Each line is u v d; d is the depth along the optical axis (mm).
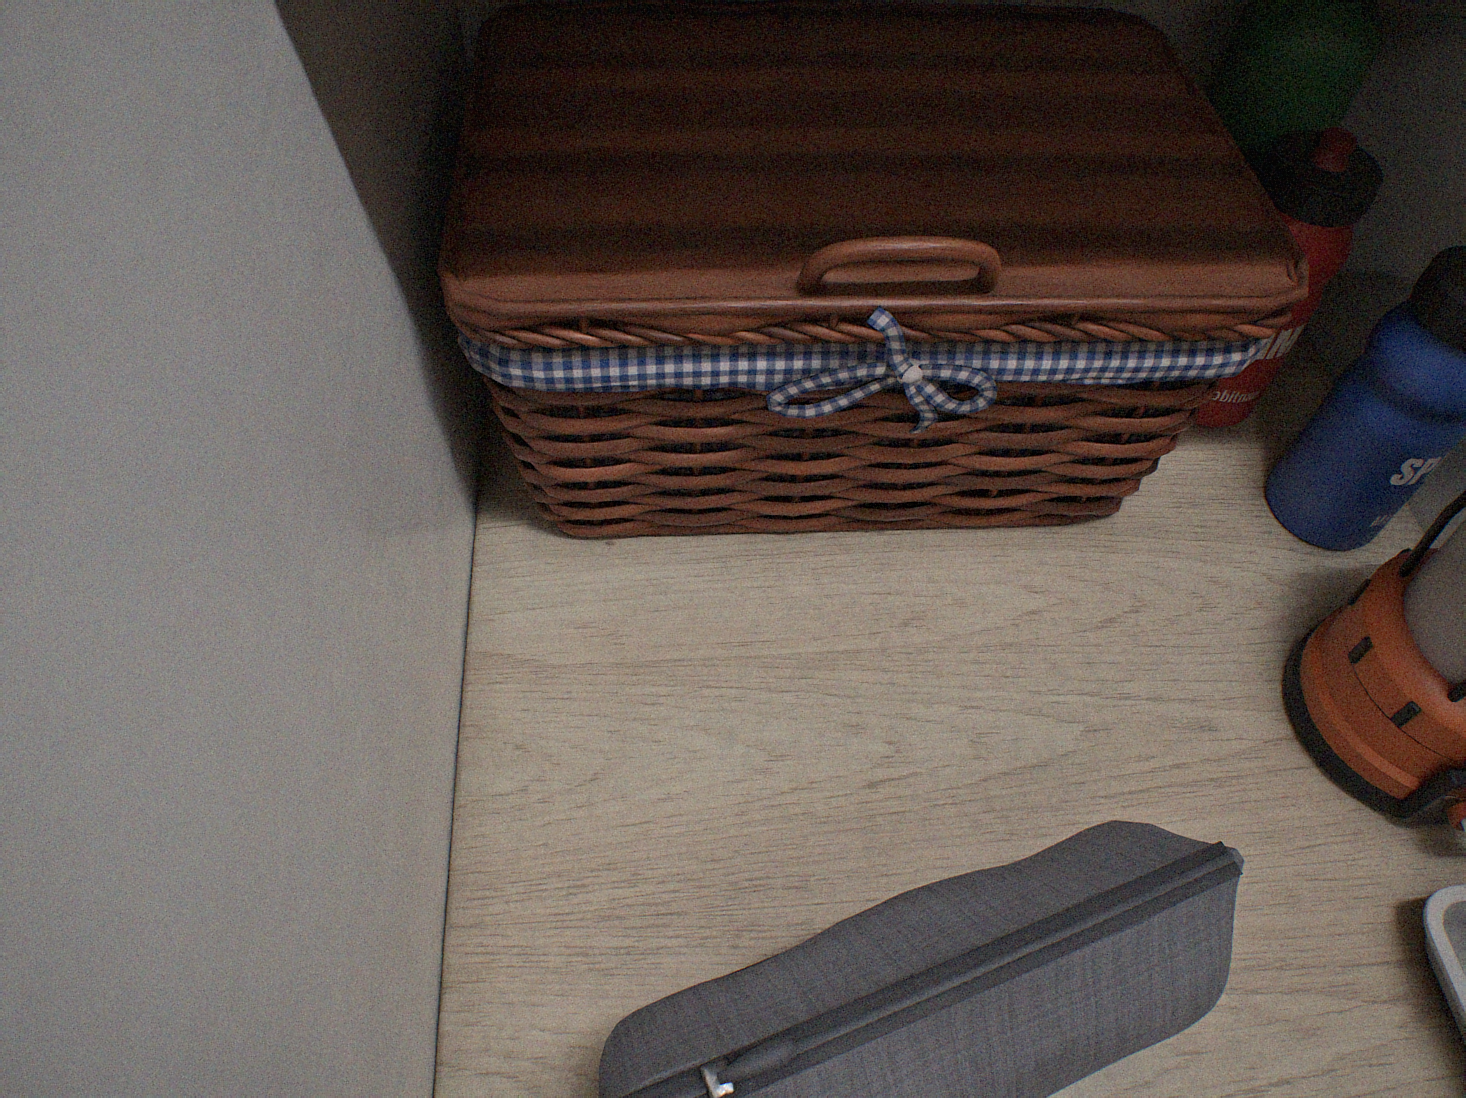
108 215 199
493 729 535
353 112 380
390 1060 374
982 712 551
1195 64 687
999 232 473
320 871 310
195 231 239
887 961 364
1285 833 516
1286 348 627
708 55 556
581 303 432
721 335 451
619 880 491
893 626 581
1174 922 365
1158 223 487
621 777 522
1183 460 664
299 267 314
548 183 484
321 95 340
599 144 503
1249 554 621
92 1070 179
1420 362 515
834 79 550
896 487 579
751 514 598
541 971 465
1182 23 662
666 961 470
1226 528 632
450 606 532
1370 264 675
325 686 324
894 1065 341
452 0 600
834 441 529
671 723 541
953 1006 341
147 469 212
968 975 342
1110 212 488
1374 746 506
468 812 508
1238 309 452
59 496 179
